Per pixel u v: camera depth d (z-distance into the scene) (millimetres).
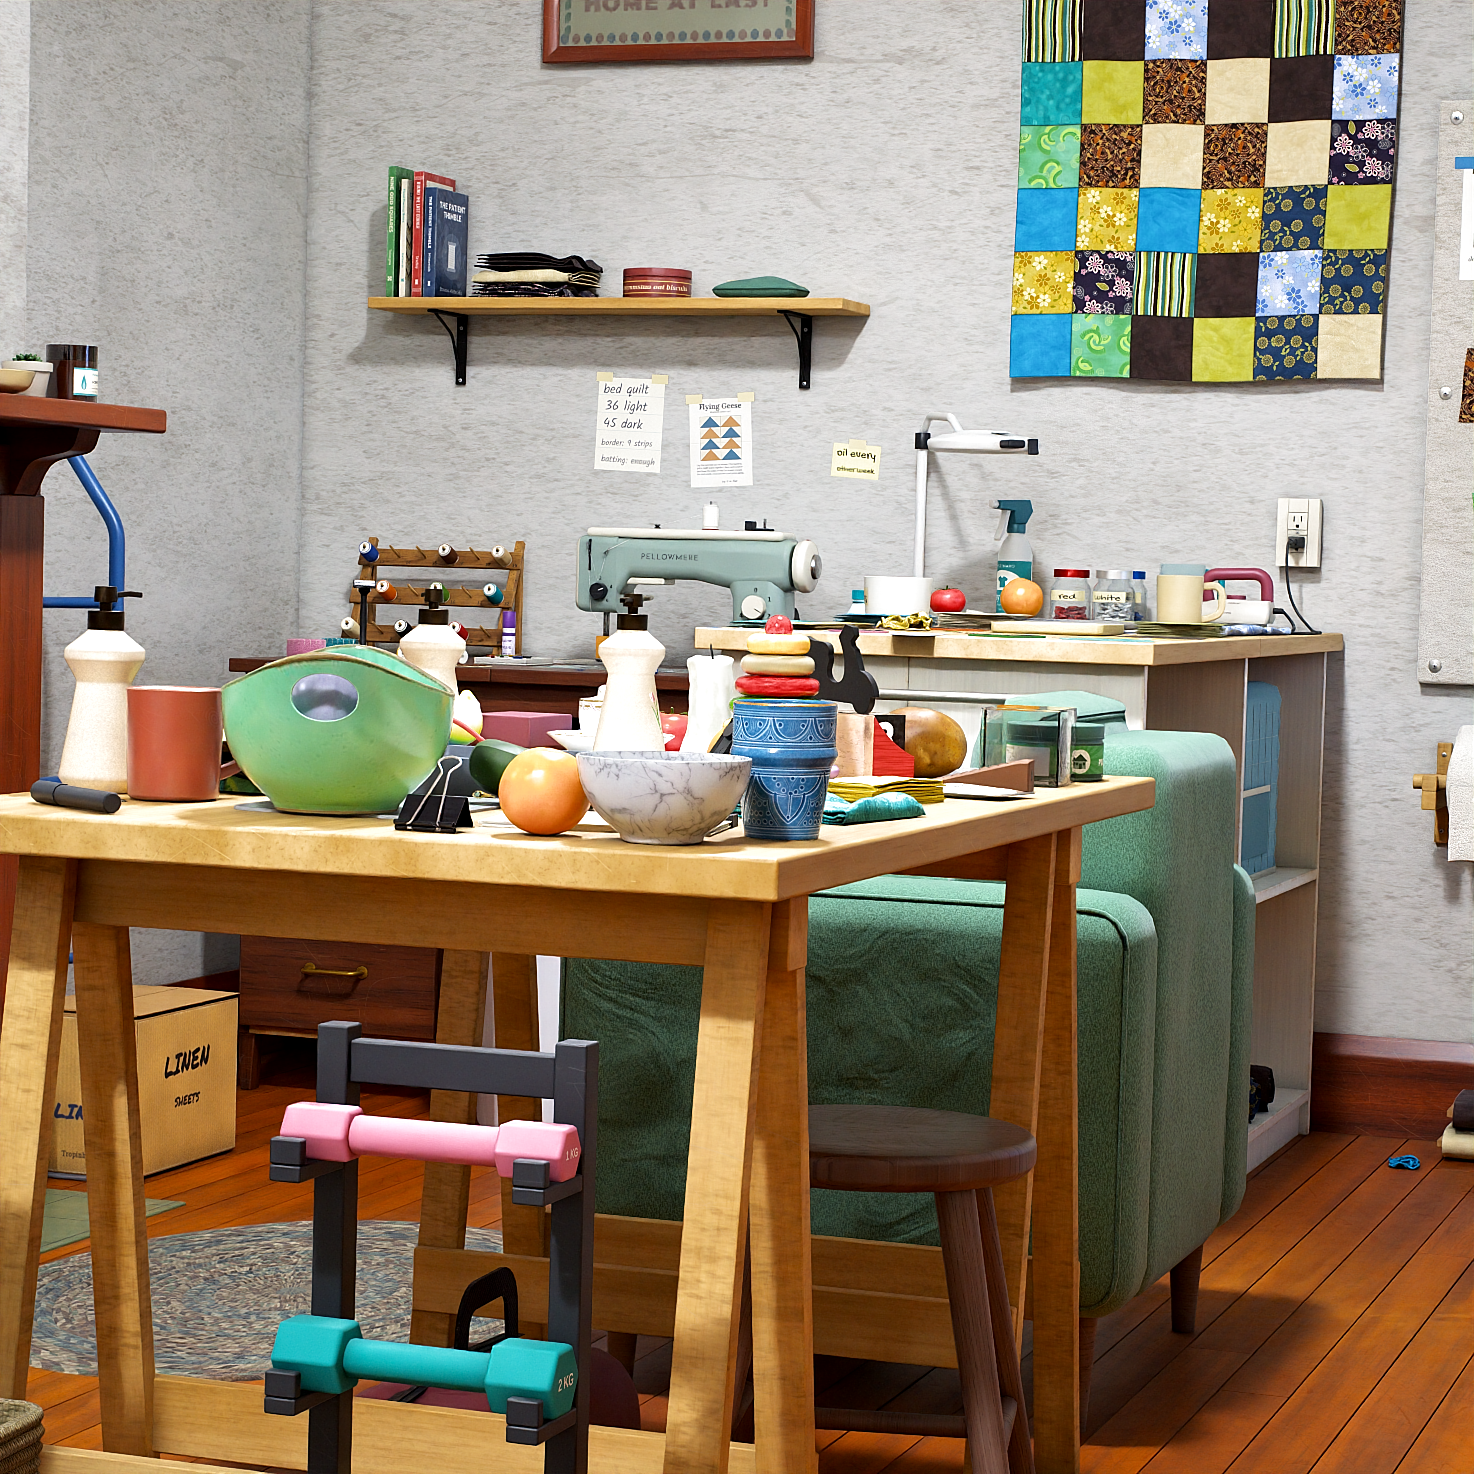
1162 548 6045
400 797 2761
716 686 3462
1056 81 6039
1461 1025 5902
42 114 5680
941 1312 3382
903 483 6201
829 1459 3688
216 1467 2699
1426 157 5866
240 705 2710
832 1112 3181
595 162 6378
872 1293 3412
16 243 5029
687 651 6354
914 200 6174
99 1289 2963
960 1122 3145
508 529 6465
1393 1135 5928
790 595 5973
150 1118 5208
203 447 6238
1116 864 3861
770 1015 2700
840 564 6247
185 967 6260
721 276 6303
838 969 3844
